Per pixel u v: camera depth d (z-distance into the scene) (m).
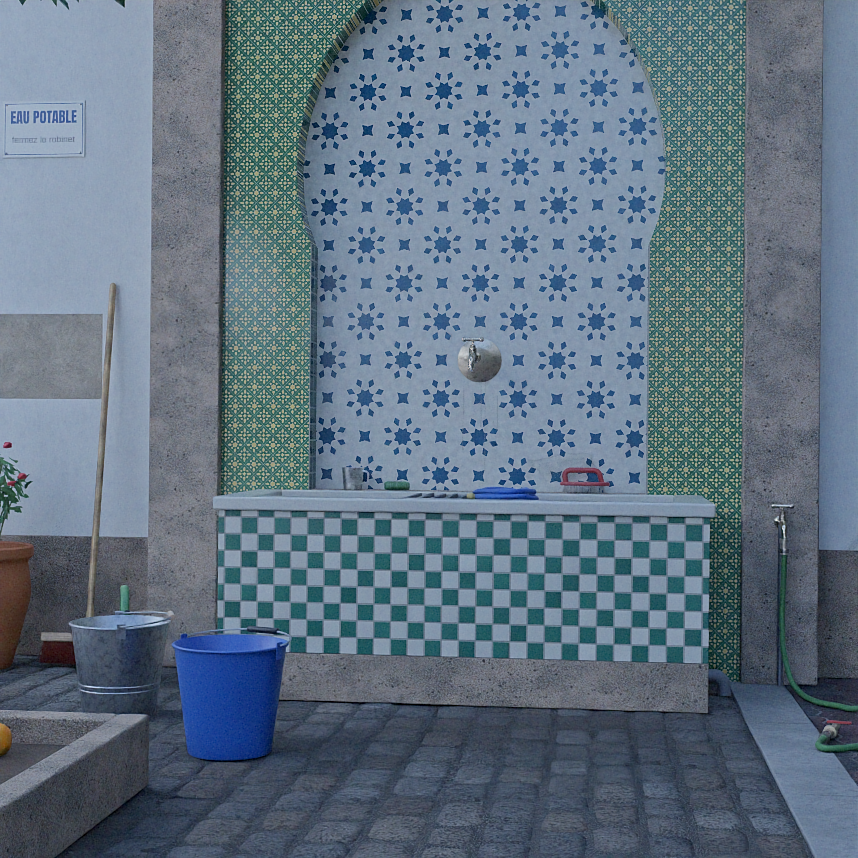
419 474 4.888
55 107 5.073
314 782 3.280
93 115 5.062
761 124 4.611
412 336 4.891
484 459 4.862
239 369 4.847
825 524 4.772
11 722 3.198
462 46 4.872
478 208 4.865
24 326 5.090
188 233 4.827
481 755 3.570
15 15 5.096
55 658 4.803
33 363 5.086
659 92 4.687
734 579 4.658
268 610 4.274
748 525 4.614
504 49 4.856
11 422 5.096
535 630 4.183
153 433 4.840
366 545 4.240
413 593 4.224
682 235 4.678
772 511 4.605
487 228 4.862
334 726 3.918
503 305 4.855
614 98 4.813
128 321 5.047
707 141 4.670
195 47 4.825
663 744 3.725
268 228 4.836
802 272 4.595
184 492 4.828
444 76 4.879
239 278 4.848
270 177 4.836
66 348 5.072
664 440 4.684
